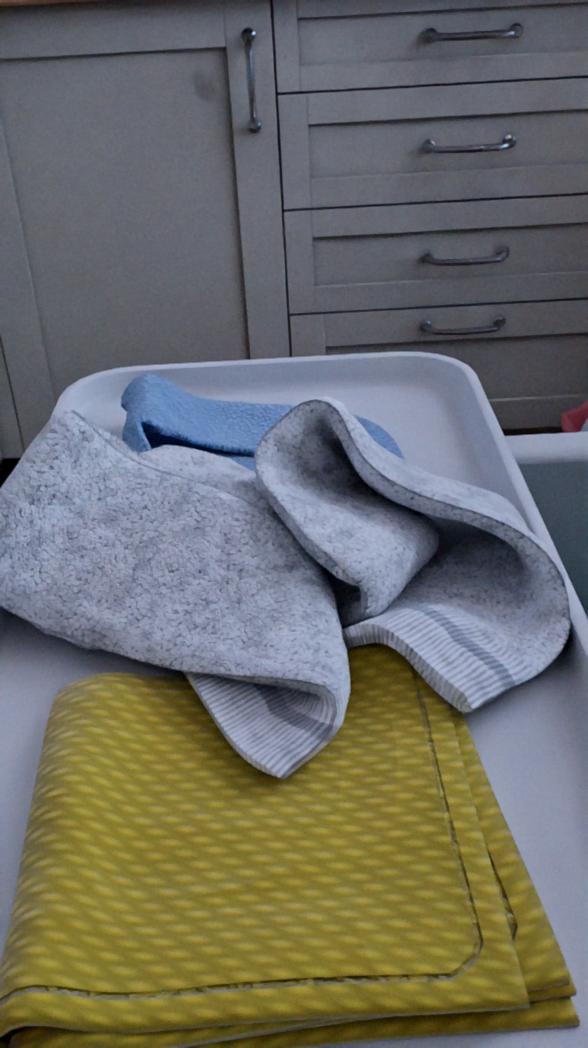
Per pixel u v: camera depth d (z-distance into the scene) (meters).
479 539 0.447
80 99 1.534
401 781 0.321
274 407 0.579
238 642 0.361
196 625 0.372
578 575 0.630
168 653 0.365
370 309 1.710
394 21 1.489
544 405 1.811
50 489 0.403
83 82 1.522
